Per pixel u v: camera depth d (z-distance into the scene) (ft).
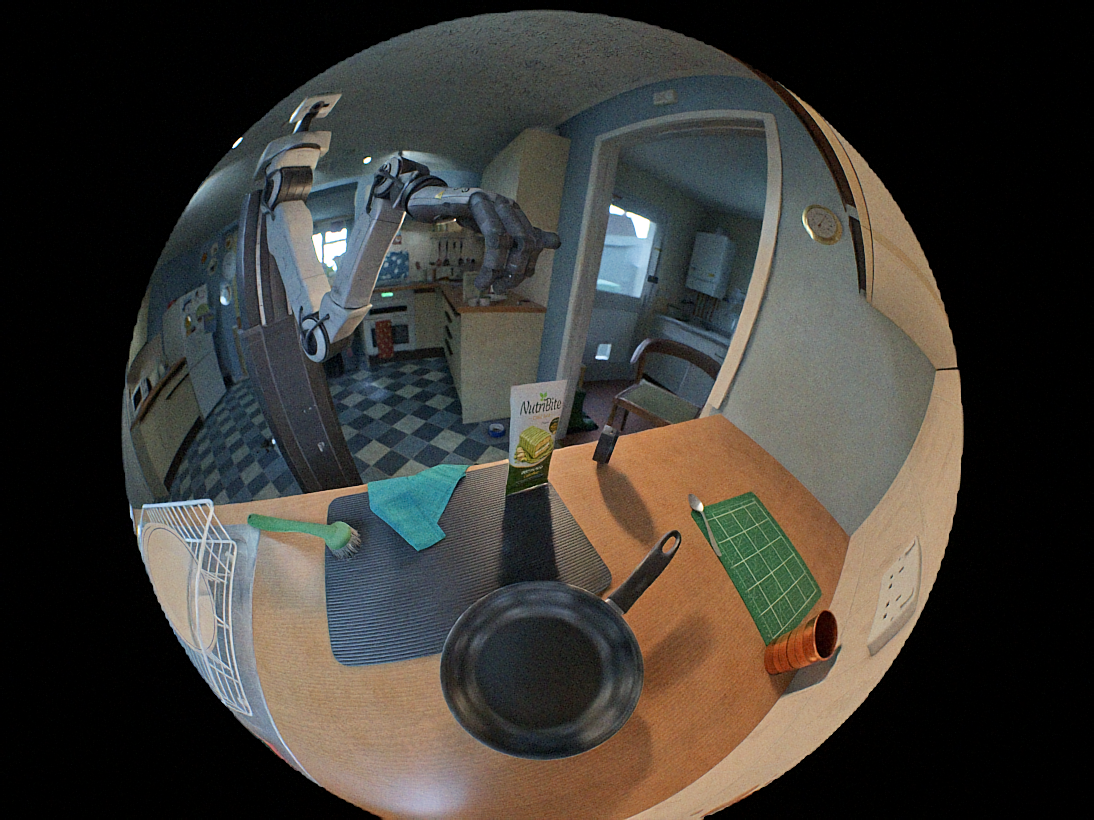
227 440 4.368
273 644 0.430
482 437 6.417
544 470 1.332
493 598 0.808
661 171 5.028
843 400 1.259
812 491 1.597
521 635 0.794
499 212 0.693
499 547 1.102
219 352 5.680
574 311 4.819
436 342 9.584
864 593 0.430
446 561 1.003
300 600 0.659
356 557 0.909
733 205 5.323
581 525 1.264
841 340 1.169
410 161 0.705
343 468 2.835
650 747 0.408
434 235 8.475
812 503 1.496
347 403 6.808
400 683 0.556
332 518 1.024
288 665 0.398
